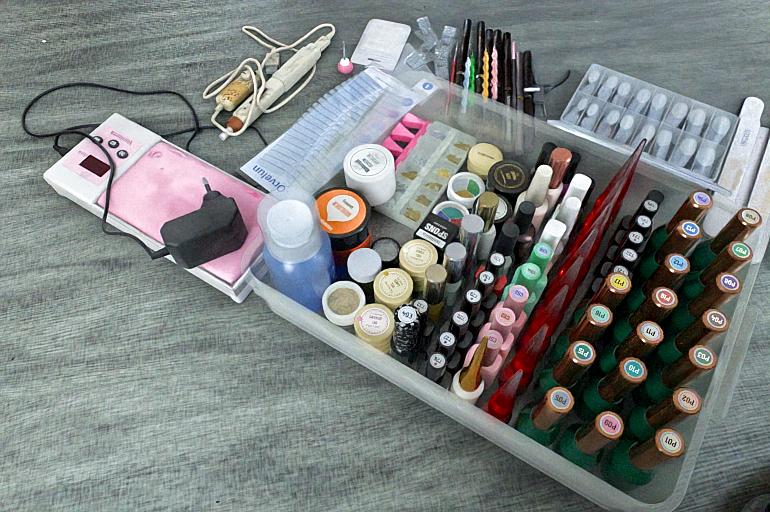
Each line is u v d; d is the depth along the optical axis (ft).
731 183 1.886
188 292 1.706
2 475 1.445
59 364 1.592
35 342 1.625
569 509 1.409
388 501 1.417
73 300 1.692
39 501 1.414
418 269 1.599
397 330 1.344
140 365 1.592
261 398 1.546
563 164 1.614
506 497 1.422
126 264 1.754
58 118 2.057
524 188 1.767
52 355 1.606
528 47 2.252
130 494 1.423
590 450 1.291
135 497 1.420
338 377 1.576
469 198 1.812
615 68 2.195
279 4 2.383
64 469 1.452
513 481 1.441
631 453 1.307
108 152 1.841
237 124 1.969
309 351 1.614
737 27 2.319
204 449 1.478
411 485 1.436
